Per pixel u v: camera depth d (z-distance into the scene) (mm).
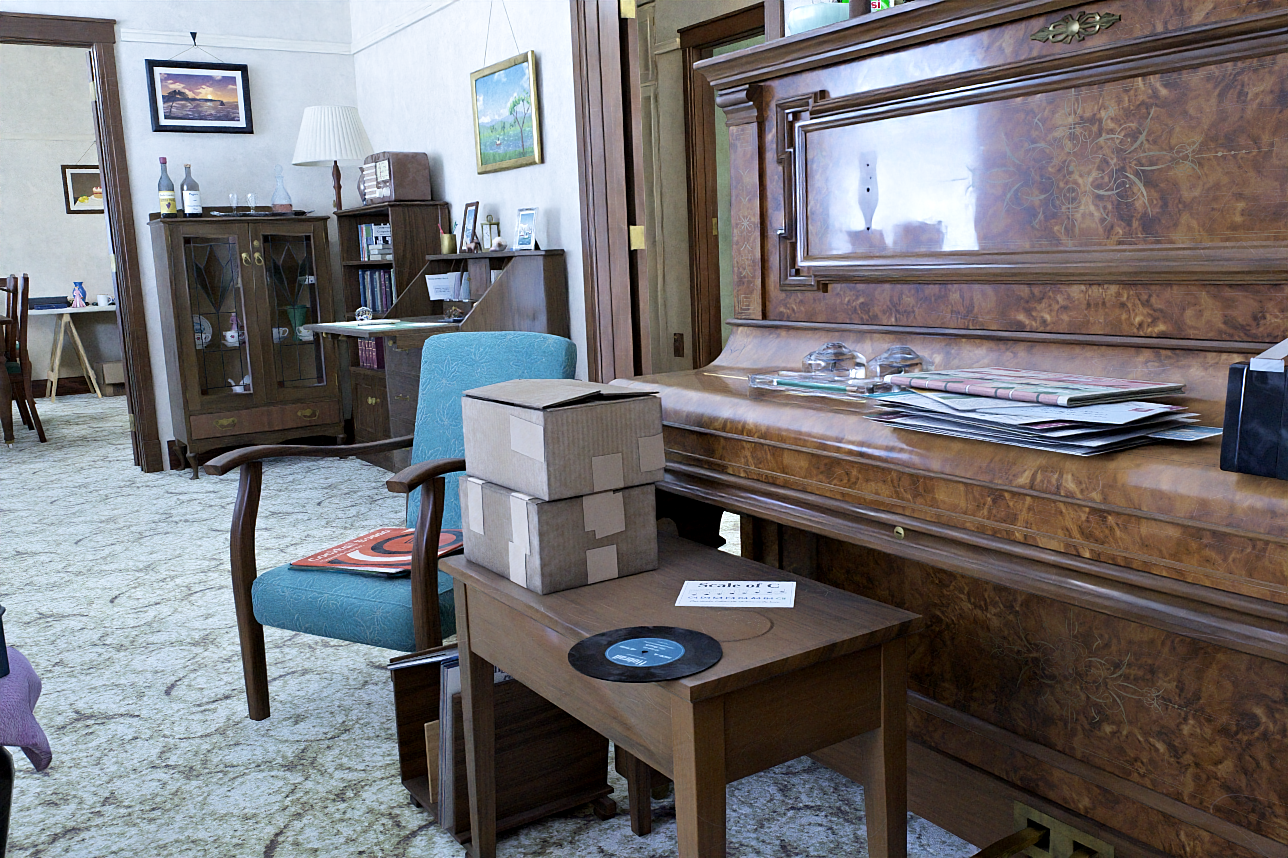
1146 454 1118
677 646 1268
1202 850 1445
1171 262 1344
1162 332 1378
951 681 1780
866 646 1297
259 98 5698
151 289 5526
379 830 1982
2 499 5084
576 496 1498
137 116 5401
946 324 1667
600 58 3993
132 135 5399
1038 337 1515
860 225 1792
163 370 5600
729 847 1878
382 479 5183
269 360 5507
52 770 2277
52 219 9186
